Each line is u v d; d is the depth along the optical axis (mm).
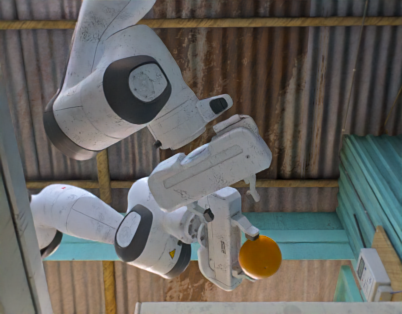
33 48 2149
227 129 638
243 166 639
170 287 2452
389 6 2060
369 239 1812
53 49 2139
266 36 2101
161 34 2102
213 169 651
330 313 306
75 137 571
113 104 516
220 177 653
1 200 192
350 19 2024
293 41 2115
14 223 209
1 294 196
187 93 623
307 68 2153
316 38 2107
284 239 2059
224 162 643
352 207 2006
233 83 2180
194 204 690
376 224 1711
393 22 2026
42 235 1058
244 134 621
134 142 2291
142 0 650
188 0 2052
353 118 2236
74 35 662
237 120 629
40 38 2123
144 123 547
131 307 2489
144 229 807
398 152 1912
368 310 308
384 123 2255
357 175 1952
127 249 805
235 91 2190
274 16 2087
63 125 570
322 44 2120
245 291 2446
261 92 2197
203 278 2439
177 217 780
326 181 2294
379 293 1519
